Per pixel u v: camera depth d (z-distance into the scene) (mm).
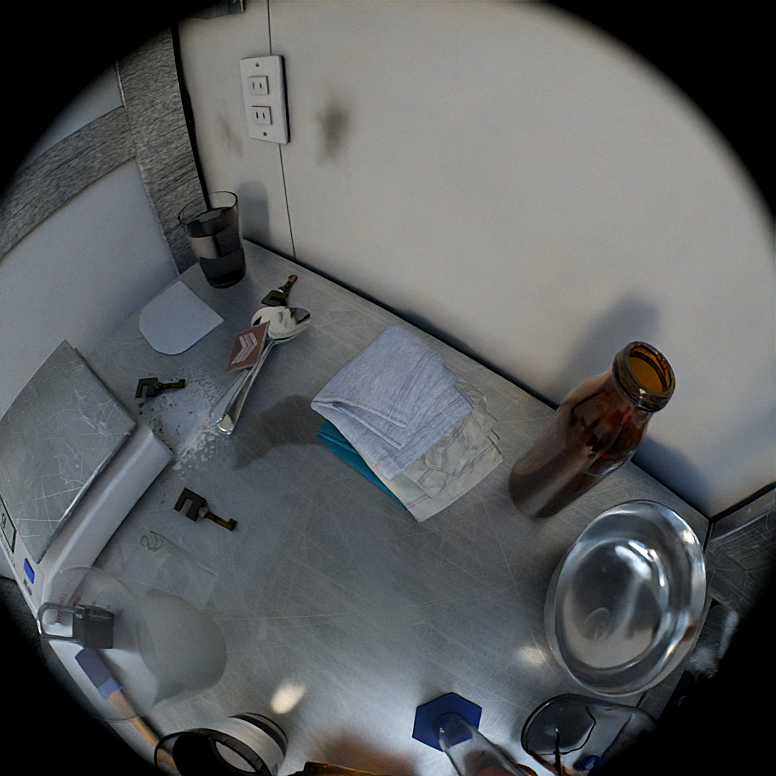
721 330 223
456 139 270
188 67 336
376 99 276
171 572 310
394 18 195
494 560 330
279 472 371
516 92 205
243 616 295
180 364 436
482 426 394
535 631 291
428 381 394
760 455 247
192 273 524
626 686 208
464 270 379
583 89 171
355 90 278
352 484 367
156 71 306
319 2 201
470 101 233
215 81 342
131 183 418
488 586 317
